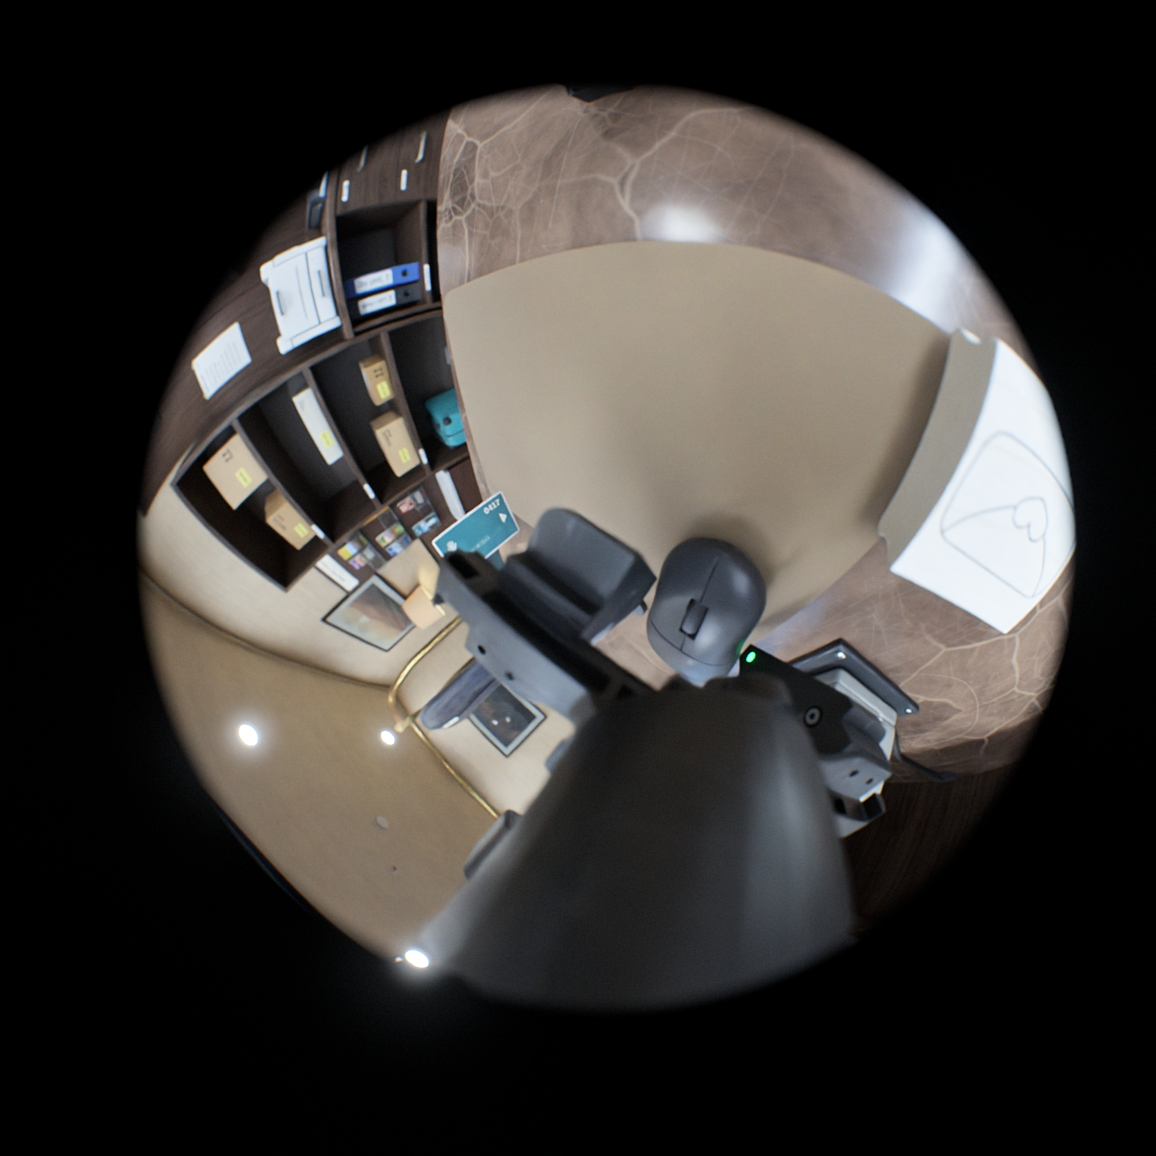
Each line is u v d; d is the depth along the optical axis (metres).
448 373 1.239
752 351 0.058
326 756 0.795
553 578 0.070
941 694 0.054
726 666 0.117
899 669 0.074
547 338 0.099
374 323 0.506
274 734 0.497
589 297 0.074
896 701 0.077
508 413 0.158
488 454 0.216
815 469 0.067
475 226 0.064
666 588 0.120
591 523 0.071
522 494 0.220
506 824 0.051
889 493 0.051
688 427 0.091
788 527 0.087
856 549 0.069
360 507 1.023
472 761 2.208
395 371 0.717
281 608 0.906
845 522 0.068
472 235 0.070
